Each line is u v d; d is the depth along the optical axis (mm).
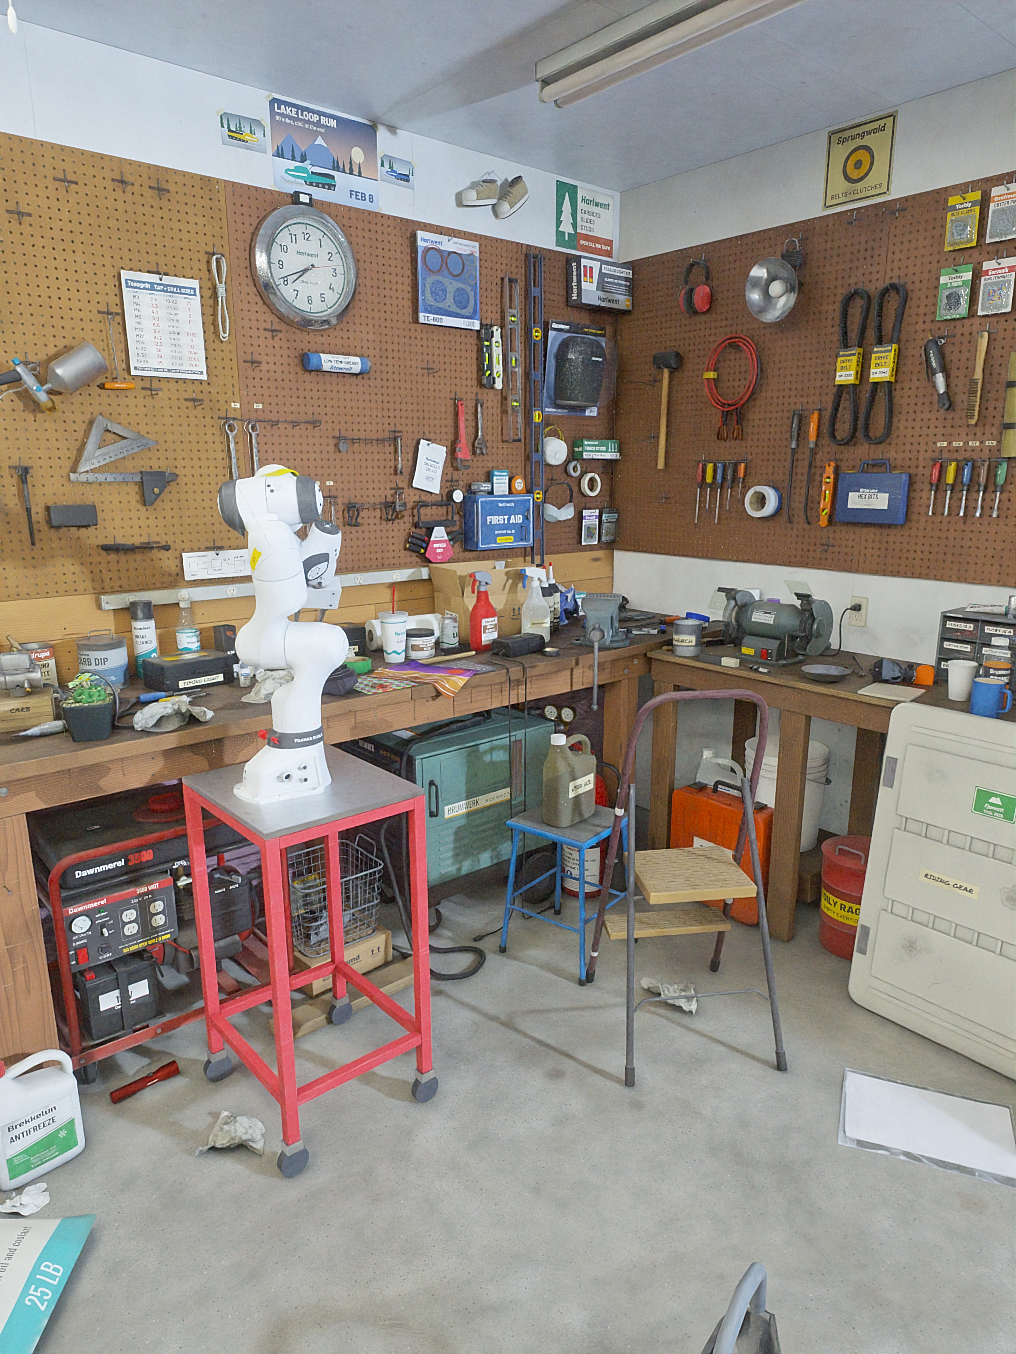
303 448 2990
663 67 2566
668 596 3878
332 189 2915
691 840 3234
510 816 3142
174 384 2681
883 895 2558
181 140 2593
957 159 2724
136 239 2540
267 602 1893
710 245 3410
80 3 2211
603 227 3706
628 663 3236
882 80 2653
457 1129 2157
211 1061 2298
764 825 2988
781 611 2990
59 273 2431
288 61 2527
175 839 2353
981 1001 2363
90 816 2423
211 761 2251
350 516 3119
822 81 2659
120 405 2593
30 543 2506
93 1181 2000
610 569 4082
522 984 2762
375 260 3036
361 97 2773
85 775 2055
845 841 2967
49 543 2538
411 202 3111
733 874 2396
